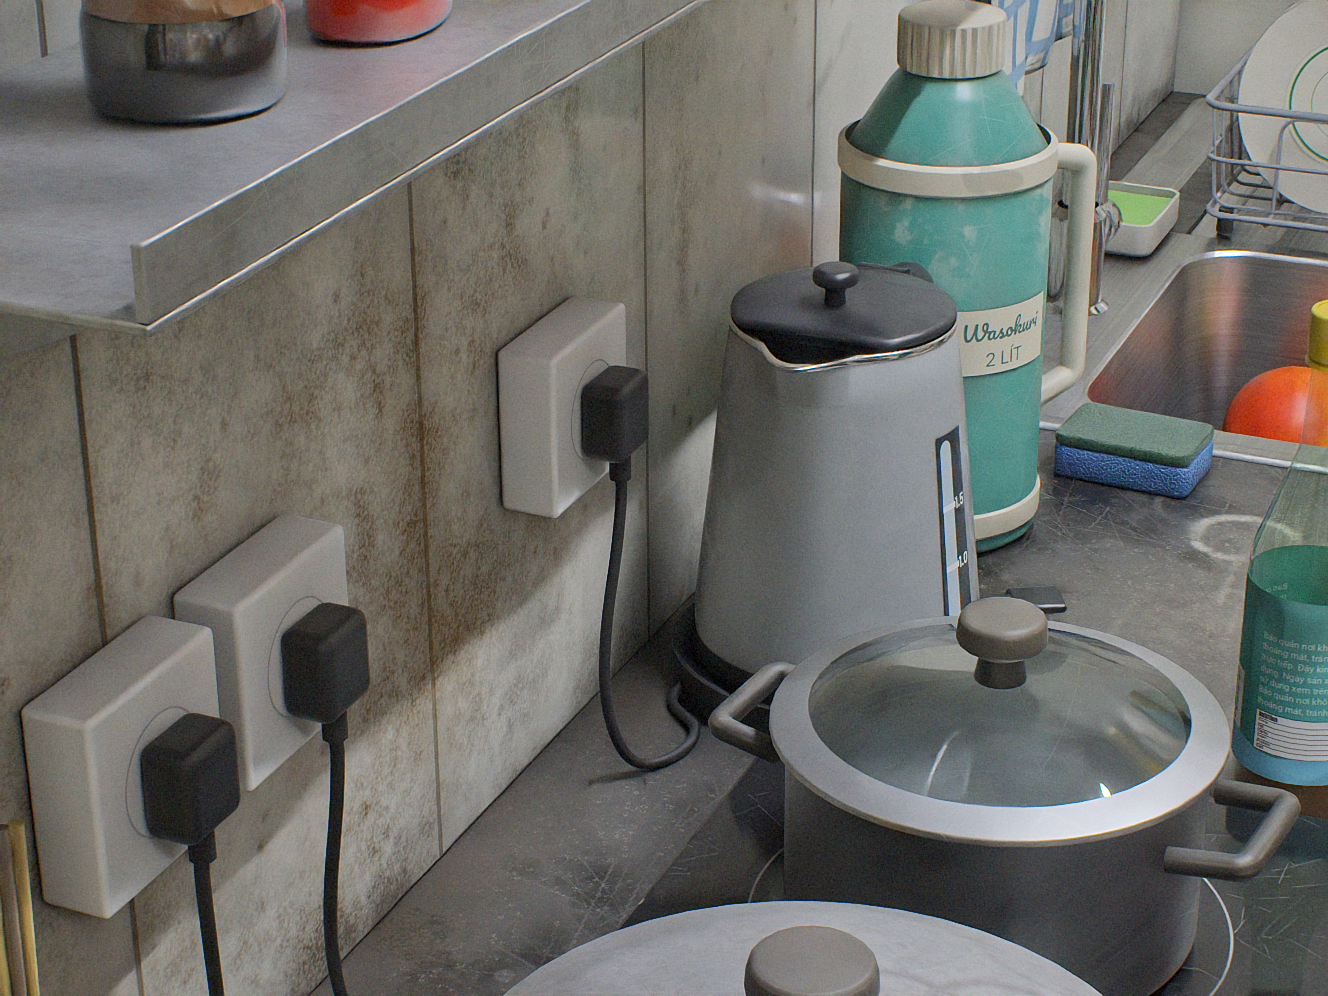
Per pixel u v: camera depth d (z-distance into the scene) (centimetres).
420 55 93.4
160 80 85.0
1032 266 158.8
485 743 137.0
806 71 163.5
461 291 126.3
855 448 138.9
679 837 136.1
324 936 117.2
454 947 127.4
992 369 159.5
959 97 155.1
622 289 143.5
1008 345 159.4
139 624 104.7
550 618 141.9
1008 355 159.7
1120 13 231.2
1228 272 213.7
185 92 85.2
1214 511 170.4
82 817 99.6
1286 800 110.5
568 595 143.5
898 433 139.2
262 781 110.1
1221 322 215.0
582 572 144.7
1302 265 211.6
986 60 155.2
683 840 135.8
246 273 74.2
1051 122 216.5
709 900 119.1
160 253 70.2
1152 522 169.0
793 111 162.6
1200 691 115.2
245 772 109.1
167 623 104.8
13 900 89.7
